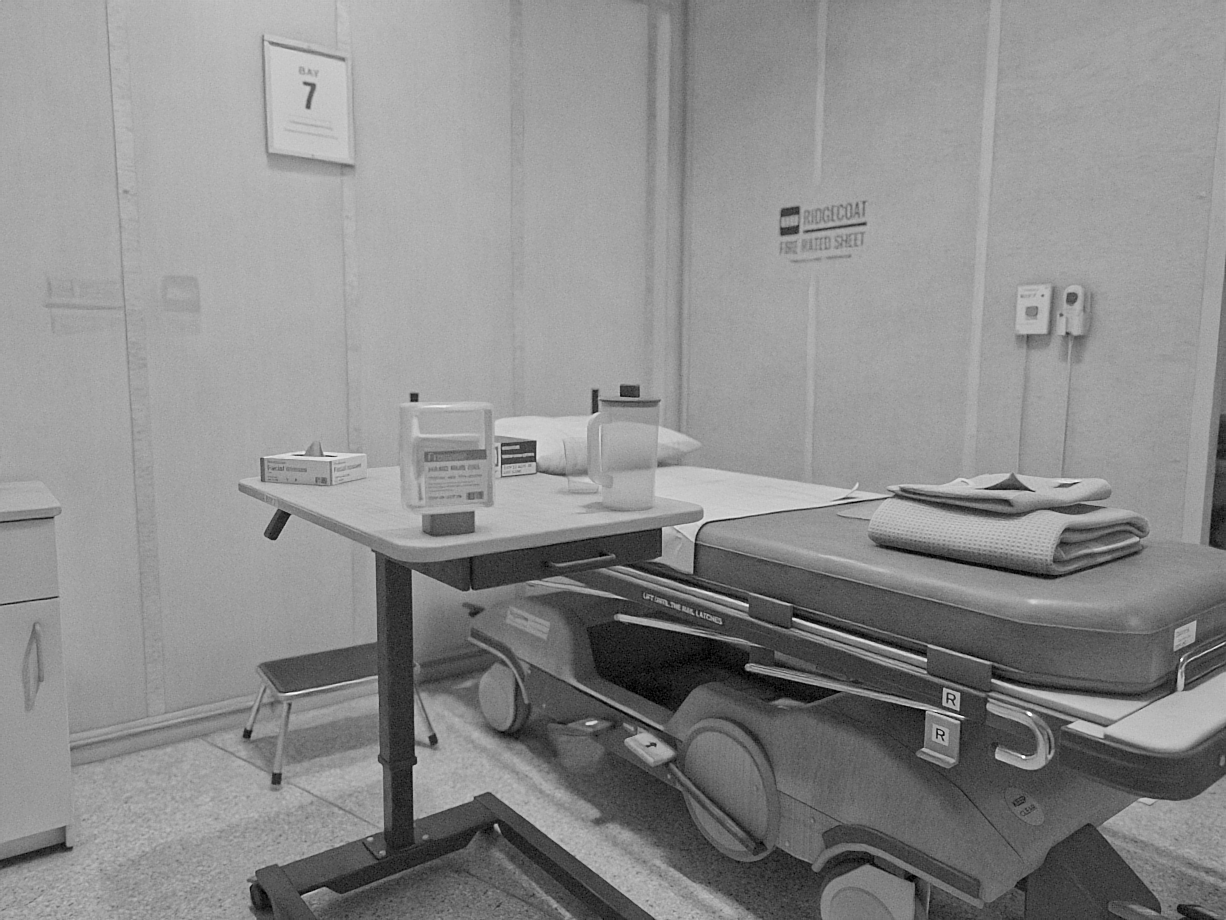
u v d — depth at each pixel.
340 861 1.768
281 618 2.636
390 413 2.781
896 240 2.703
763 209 3.112
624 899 1.649
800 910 1.746
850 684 1.430
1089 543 1.466
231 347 2.478
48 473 2.243
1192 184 2.079
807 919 1.718
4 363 2.167
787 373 3.074
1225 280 2.049
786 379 3.079
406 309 2.780
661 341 3.429
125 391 2.329
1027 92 2.364
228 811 2.110
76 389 2.262
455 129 2.822
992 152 2.448
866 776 1.540
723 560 1.724
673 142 3.364
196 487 2.457
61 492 2.264
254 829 2.031
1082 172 2.269
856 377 2.850
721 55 3.219
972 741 1.600
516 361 3.039
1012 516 1.443
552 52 3.011
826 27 2.851
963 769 1.517
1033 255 2.379
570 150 3.093
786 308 3.058
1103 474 2.276
